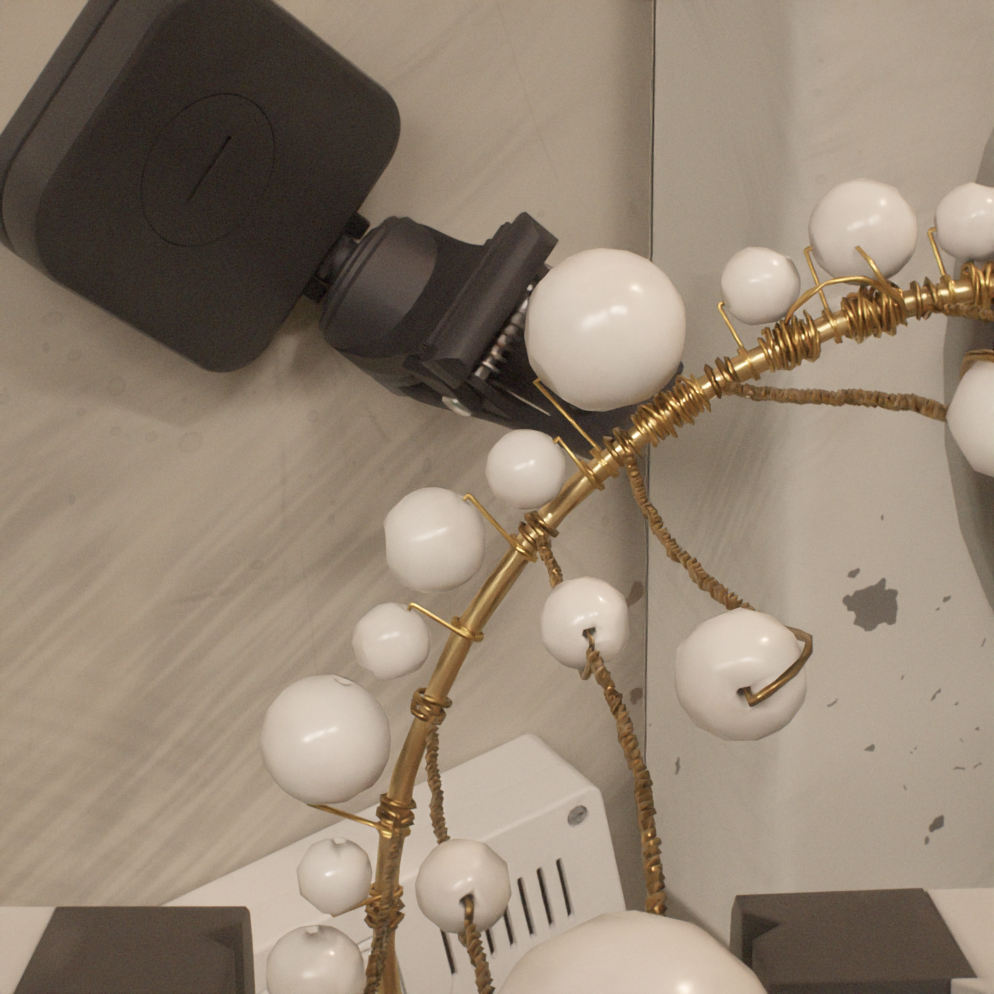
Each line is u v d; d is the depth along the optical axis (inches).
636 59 17.58
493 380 15.65
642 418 7.66
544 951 4.29
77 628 17.09
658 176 17.16
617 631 6.52
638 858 20.06
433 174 17.16
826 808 17.62
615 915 4.37
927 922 4.99
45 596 16.90
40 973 4.77
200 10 14.79
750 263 7.58
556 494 7.59
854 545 16.92
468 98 17.09
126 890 17.97
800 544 16.76
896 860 18.10
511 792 18.44
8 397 16.30
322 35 16.45
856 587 17.06
